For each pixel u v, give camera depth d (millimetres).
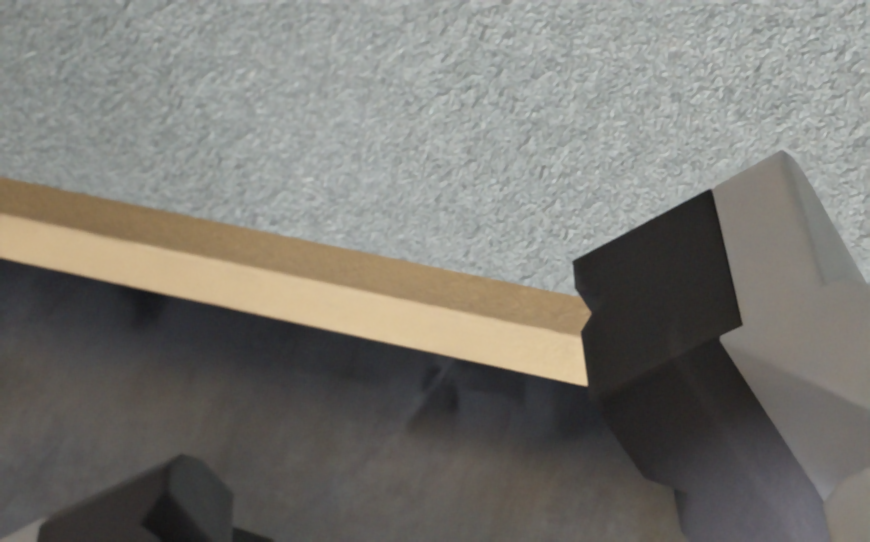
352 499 447
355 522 444
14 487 460
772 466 124
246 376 466
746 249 123
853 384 108
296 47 365
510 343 418
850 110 341
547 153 371
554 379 455
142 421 464
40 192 443
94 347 475
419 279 419
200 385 467
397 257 413
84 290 484
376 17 342
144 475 135
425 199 394
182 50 370
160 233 434
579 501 440
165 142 409
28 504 457
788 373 113
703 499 125
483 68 357
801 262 120
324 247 426
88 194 431
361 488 448
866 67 322
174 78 391
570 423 449
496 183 392
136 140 410
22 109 418
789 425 119
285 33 366
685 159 365
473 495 444
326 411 459
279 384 464
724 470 124
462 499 444
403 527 442
